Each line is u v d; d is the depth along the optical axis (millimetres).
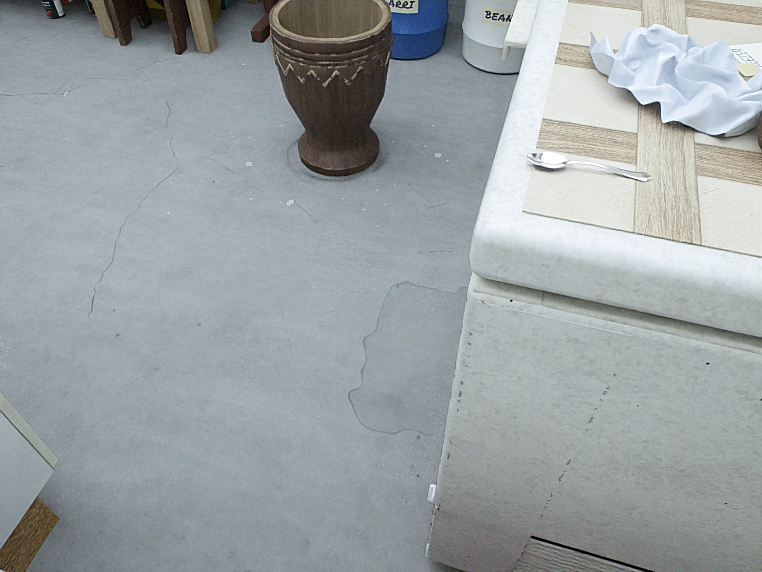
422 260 1650
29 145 2007
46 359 1439
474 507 877
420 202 1809
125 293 1576
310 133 1830
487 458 762
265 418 1333
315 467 1257
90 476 1246
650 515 745
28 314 1530
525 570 1006
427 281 1599
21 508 1063
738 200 513
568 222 499
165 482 1237
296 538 1162
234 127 2071
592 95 622
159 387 1387
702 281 467
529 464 742
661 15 741
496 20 2138
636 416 610
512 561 984
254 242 1699
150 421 1329
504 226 498
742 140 570
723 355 514
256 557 1139
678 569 829
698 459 632
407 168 1918
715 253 475
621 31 714
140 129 2066
